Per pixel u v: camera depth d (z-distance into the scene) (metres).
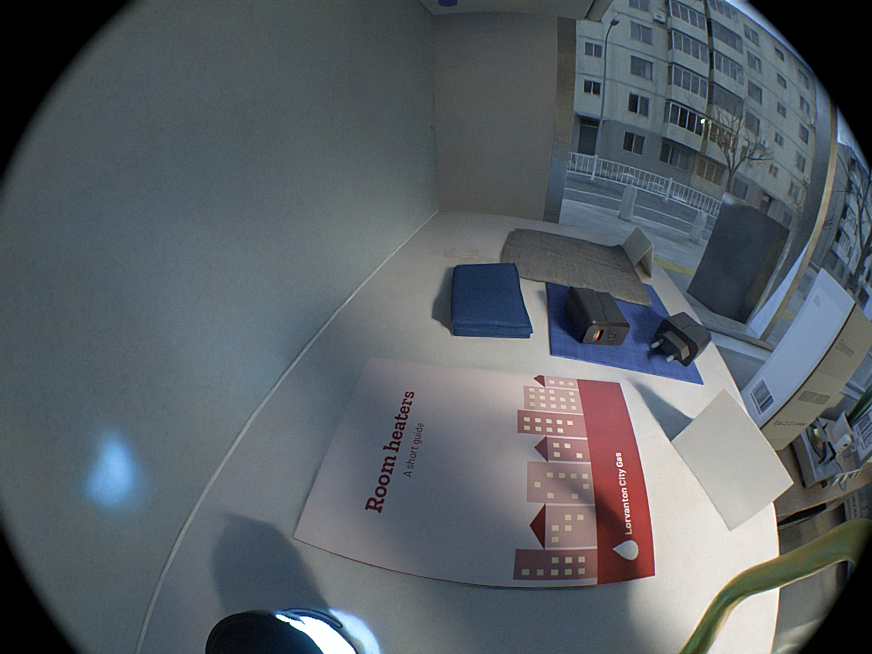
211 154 0.098
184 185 0.090
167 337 0.106
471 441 0.166
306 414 0.185
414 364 0.215
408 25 0.206
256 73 0.092
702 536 0.097
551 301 0.277
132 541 0.068
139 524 0.077
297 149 0.160
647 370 0.201
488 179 0.522
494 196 0.546
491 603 0.099
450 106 0.424
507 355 0.223
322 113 0.167
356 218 0.269
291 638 0.057
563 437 0.163
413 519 0.132
